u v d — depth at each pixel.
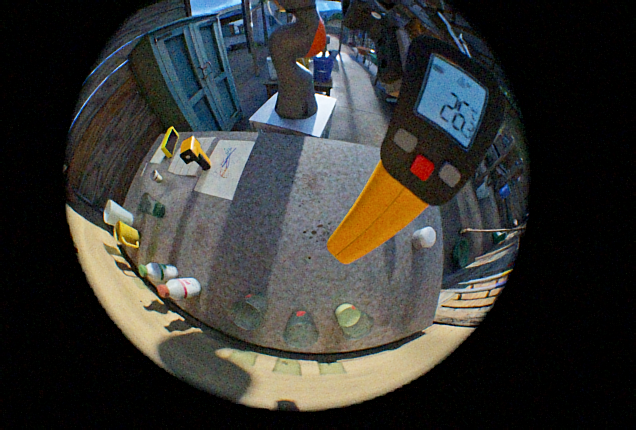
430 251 0.289
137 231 0.295
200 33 0.607
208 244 0.328
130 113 0.514
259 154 0.484
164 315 0.134
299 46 0.383
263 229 0.357
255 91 2.283
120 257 0.193
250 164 0.463
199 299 0.238
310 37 0.355
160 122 0.893
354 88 2.371
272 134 0.534
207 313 0.218
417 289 0.234
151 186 0.419
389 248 0.317
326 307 0.250
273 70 1.725
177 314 0.188
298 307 0.252
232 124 1.599
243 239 0.342
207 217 0.369
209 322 0.201
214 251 0.319
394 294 0.244
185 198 0.397
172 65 0.548
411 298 0.223
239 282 0.282
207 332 0.183
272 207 0.389
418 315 0.179
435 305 0.175
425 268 0.264
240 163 0.466
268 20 5.270
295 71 0.485
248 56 4.197
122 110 0.417
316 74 1.732
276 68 0.487
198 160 0.393
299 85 0.536
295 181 0.429
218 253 0.318
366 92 2.315
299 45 0.379
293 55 0.424
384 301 0.238
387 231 0.063
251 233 0.351
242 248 0.329
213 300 0.244
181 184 0.425
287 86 0.545
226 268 0.298
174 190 0.412
